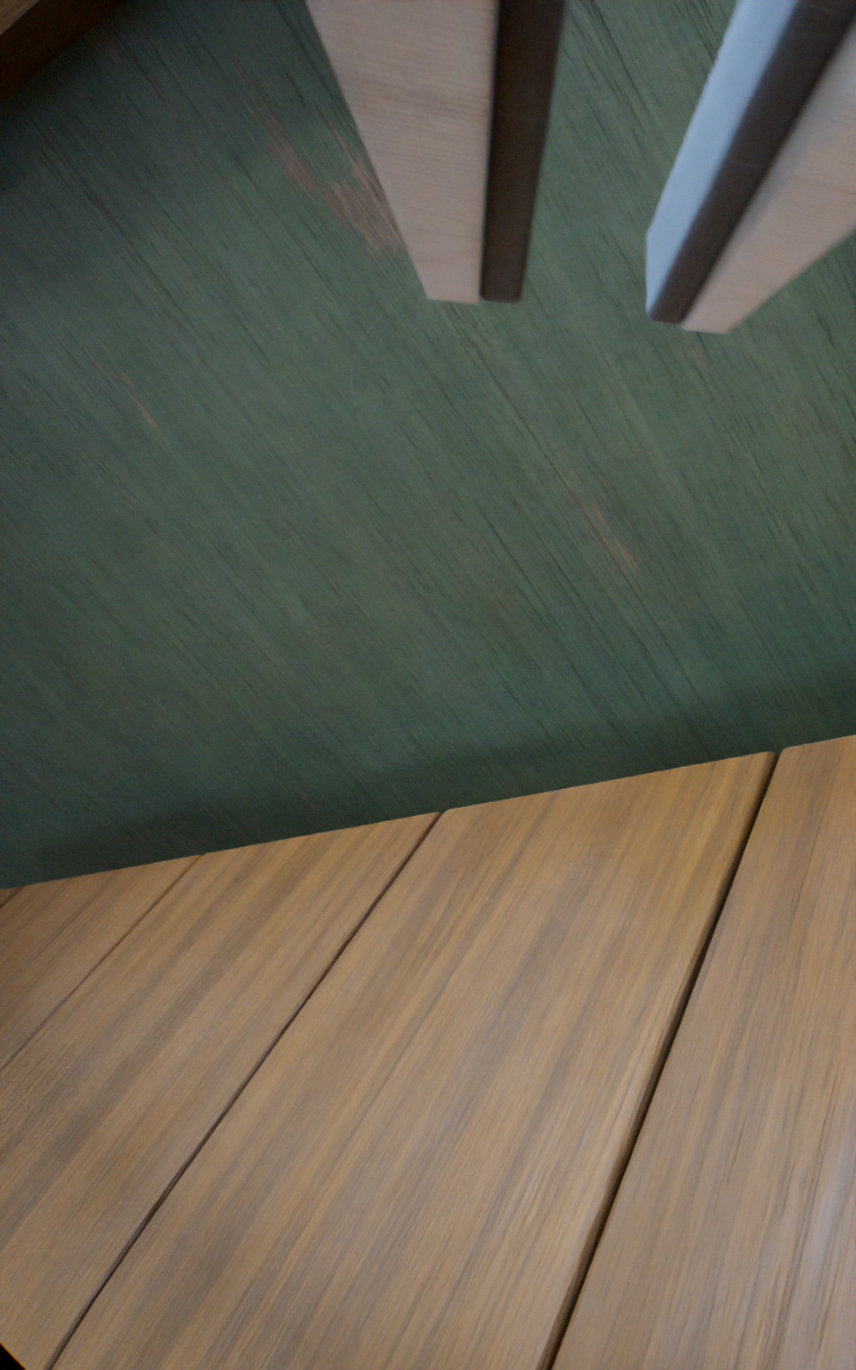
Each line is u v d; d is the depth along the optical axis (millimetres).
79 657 459
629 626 371
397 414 339
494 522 357
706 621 362
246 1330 202
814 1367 153
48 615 446
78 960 382
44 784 533
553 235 289
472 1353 179
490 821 341
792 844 264
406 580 383
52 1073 320
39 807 549
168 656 443
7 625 457
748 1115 198
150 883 415
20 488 401
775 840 268
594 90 263
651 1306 173
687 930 253
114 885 429
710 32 249
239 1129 258
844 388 298
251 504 378
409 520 365
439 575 378
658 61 256
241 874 386
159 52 283
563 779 432
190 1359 201
